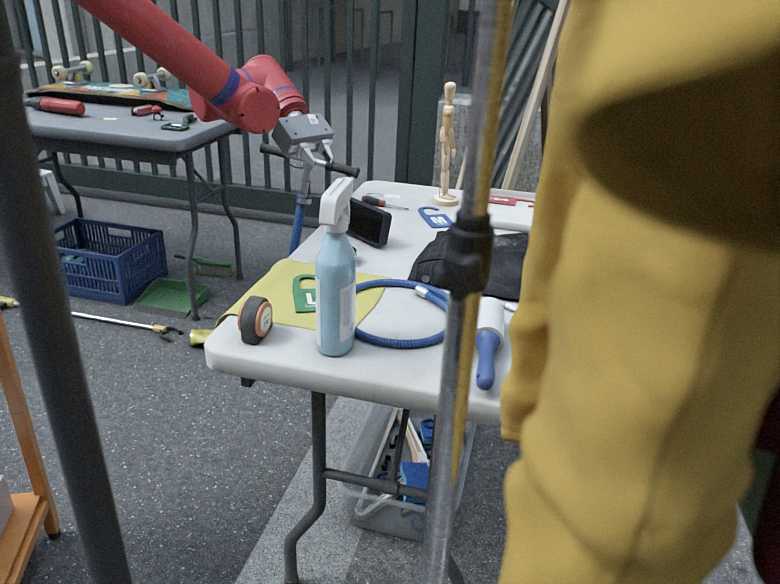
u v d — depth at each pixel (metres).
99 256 2.502
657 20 0.101
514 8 2.096
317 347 0.966
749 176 0.152
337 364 0.942
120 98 2.629
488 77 0.387
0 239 0.403
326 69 3.036
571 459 0.251
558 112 0.553
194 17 3.088
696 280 0.182
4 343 1.280
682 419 0.204
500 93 0.394
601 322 0.222
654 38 0.101
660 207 0.137
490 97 0.392
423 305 1.120
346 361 0.950
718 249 0.175
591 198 0.221
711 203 0.143
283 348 0.975
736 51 0.091
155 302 2.612
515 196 1.678
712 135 0.150
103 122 2.235
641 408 0.211
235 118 1.311
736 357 0.202
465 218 0.428
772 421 0.414
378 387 0.910
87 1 1.083
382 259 1.291
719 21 0.093
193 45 1.209
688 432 0.208
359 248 1.336
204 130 2.198
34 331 0.430
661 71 0.099
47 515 1.497
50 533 1.524
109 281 2.548
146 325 2.415
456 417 0.505
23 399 1.362
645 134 0.141
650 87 0.144
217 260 2.872
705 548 0.277
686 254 0.182
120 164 3.580
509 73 2.089
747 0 0.089
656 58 0.100
